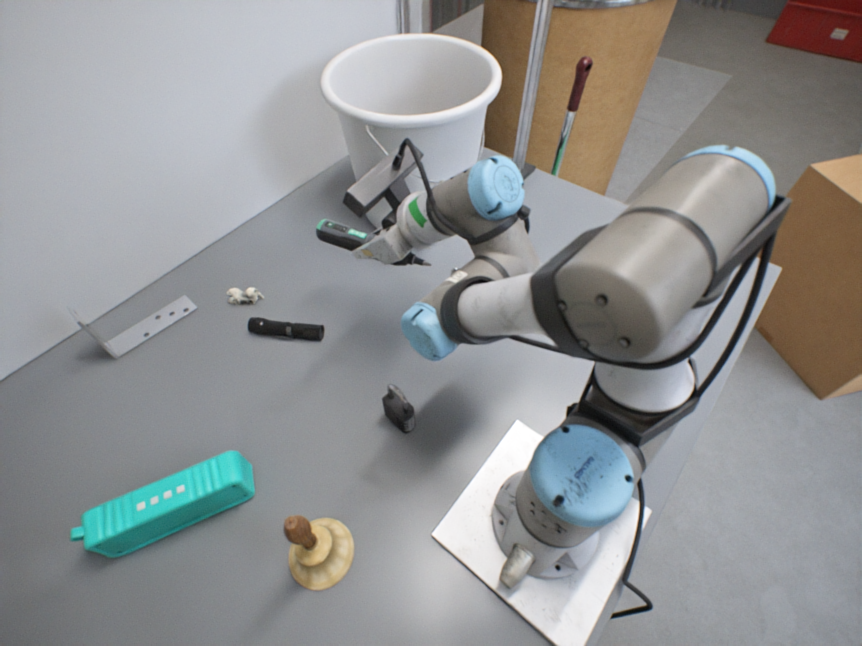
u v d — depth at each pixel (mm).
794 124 2348
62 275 728
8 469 648
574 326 286
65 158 653
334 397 699
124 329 792
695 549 1192
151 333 779
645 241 262
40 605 547
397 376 718
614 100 1370
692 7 3273
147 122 712
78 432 679
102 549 540
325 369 730
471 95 837
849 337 1304
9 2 536
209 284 850
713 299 337
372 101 878
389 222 571
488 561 549
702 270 267
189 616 534
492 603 532
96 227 731
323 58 901
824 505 1248
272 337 772
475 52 786
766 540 1200
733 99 2515
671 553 1188
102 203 720
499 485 602
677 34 3023
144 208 775
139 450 658
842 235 1263
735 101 2502
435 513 593
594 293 260
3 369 732
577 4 1153
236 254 896
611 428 439
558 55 1260
